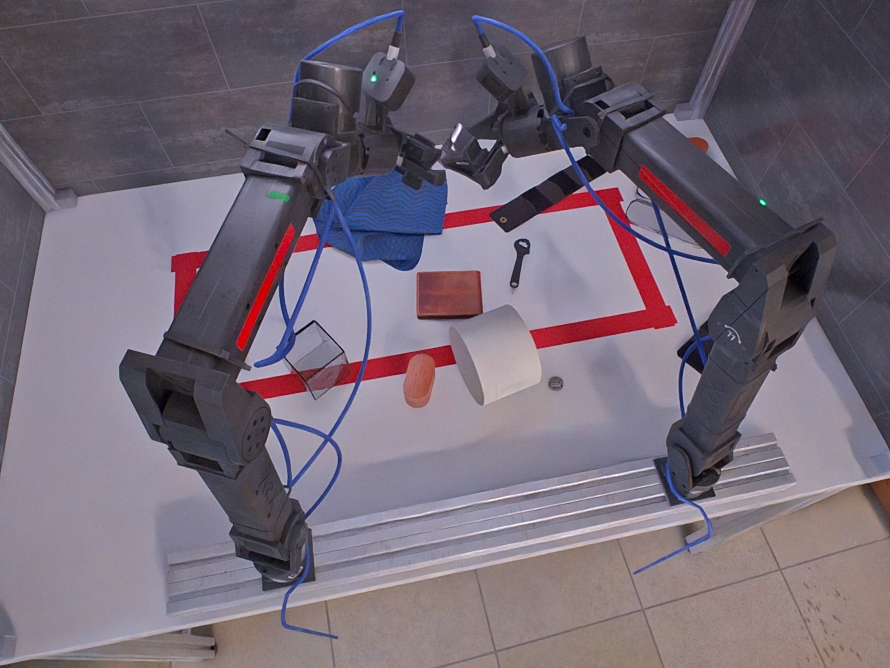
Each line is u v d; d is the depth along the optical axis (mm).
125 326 1035
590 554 1619
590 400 973
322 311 1052
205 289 479
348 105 585
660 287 1081
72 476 906
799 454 930
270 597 814
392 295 1069
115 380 985
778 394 980
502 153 737
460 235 1136
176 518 877
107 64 959
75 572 839
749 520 1280
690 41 1148
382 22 992
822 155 972
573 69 642
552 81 626
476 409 964
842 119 918
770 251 510
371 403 968
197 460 528
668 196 578
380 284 1081
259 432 520
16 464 914
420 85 1115
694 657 1498
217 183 1197
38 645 793
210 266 488
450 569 846
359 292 1072
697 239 569
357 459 923
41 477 905
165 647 1226
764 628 1531
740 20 1098
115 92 1004
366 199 1145
